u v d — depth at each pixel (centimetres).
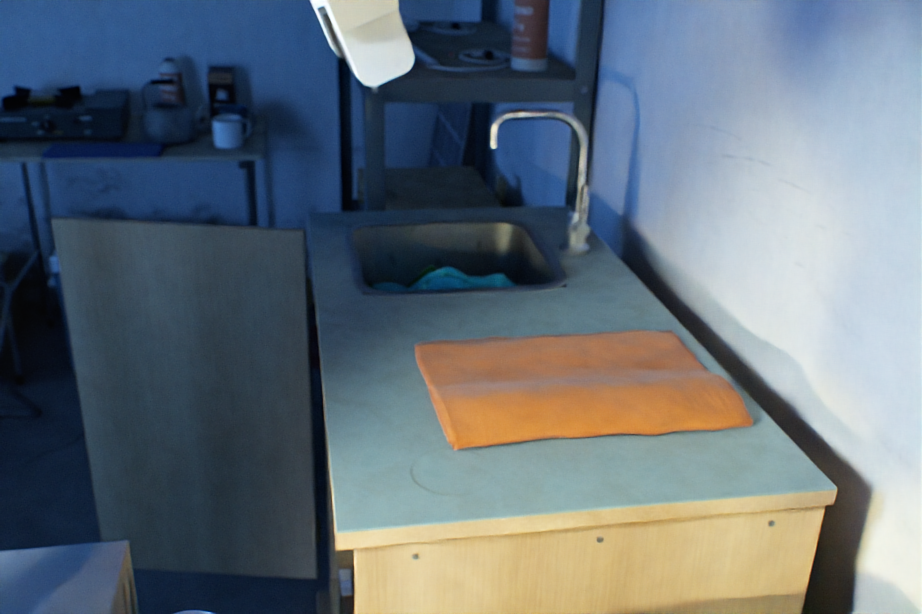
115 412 159.3
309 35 297.8
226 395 156.7
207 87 285.1
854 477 92.9
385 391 93.0
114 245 146.6
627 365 97.8
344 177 248.3
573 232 131.4
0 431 249.1
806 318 100.2
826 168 95.3
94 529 212.3
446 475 79.7
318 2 28.6
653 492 78.5
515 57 169.4
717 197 119.8
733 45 113.9
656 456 83.7
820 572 100.0
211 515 167.1
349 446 83.3
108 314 151.7
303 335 151.3
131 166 303.9
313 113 308.0
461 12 287.8
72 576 80.7
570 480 79.6
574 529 77.8
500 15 235.9
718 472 81.7
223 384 155.9
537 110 123.8
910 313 83.4
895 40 83.9
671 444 85.7
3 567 81.6
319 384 278.9
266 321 150.6
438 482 78.6
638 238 147.8
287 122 307.6
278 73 300.7
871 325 89.0
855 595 93.9
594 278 123.6
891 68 84.6
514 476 79.9
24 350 292.8
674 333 106.6
